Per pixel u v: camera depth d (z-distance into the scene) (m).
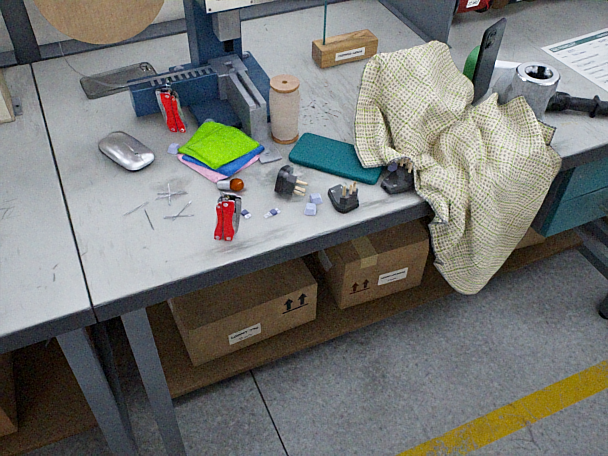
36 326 0.820
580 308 1.969
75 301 0.848
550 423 1.690
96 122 1.141
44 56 1.294
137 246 0.922
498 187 1.052
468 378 1.785
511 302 1.983
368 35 1.299
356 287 1.670
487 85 1.202
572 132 1.137
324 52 1.256
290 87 1.023
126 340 1.863
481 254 1.113
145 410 1.702
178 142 1.101
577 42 1.372
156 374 1.107
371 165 1.034
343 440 1.648
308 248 0.953
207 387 1.754
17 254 0.908
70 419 1.479
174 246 0.923
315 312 1.673
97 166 1.052
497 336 1.889
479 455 1.623
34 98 1.193
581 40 1.378
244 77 1.101
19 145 1.090
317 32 1.391
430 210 1.021
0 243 0.923
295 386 1.760
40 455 1.609
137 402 1.719
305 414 1.700
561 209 1.292
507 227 1.158
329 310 1.717
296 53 1.325
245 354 1.613
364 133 1.056
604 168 1.250
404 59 1.018
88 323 0.859
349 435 1.658
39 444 1.436
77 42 1.337
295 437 1.652
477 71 1.129
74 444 1.631
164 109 1.090
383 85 1.022
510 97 1.097
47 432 1.455
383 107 1.062
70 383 1.547
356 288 1.675
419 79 1.023
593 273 2.074
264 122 1.075
